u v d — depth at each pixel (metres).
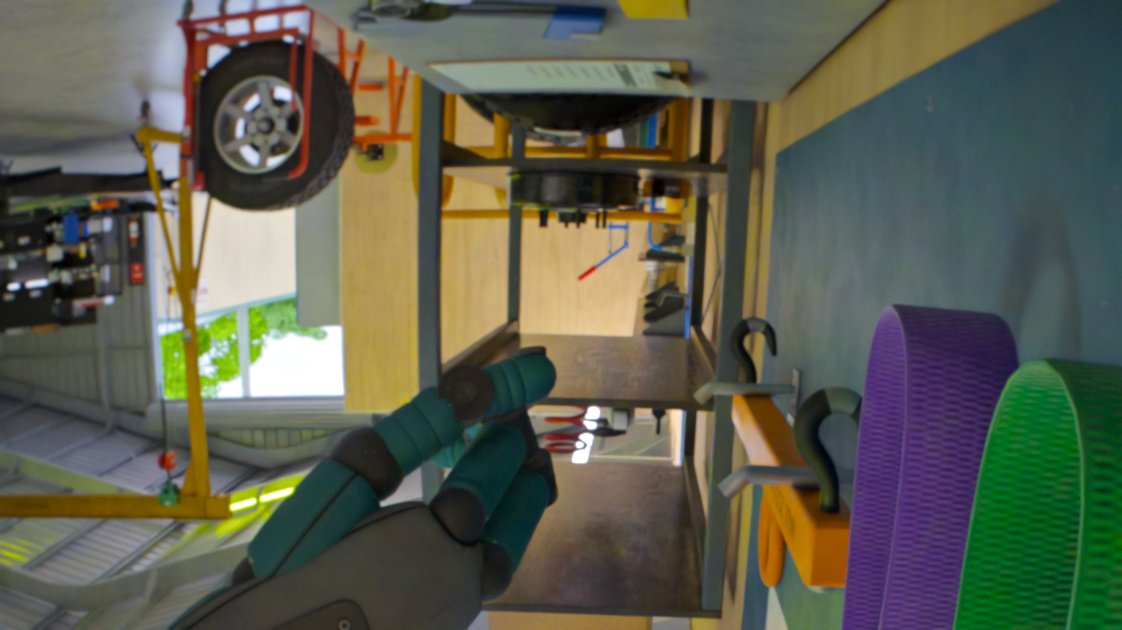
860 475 0.435
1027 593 0.286
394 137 4.660
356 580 0.193
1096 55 0.316
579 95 1.638
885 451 0.431
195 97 3.226
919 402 0.348
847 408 0.617
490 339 2.181
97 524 10.014
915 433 0.351
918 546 0.369
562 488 2.557
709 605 1.801
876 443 0.429
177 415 12.496
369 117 3.779
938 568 0.373
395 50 0.879
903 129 0.611
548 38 0.784
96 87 4.364
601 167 1.512
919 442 0.352
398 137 4.609
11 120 4.791
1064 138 0.357
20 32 2.800
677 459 4.673
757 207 1.600
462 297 5.949
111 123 5.859
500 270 5.888
